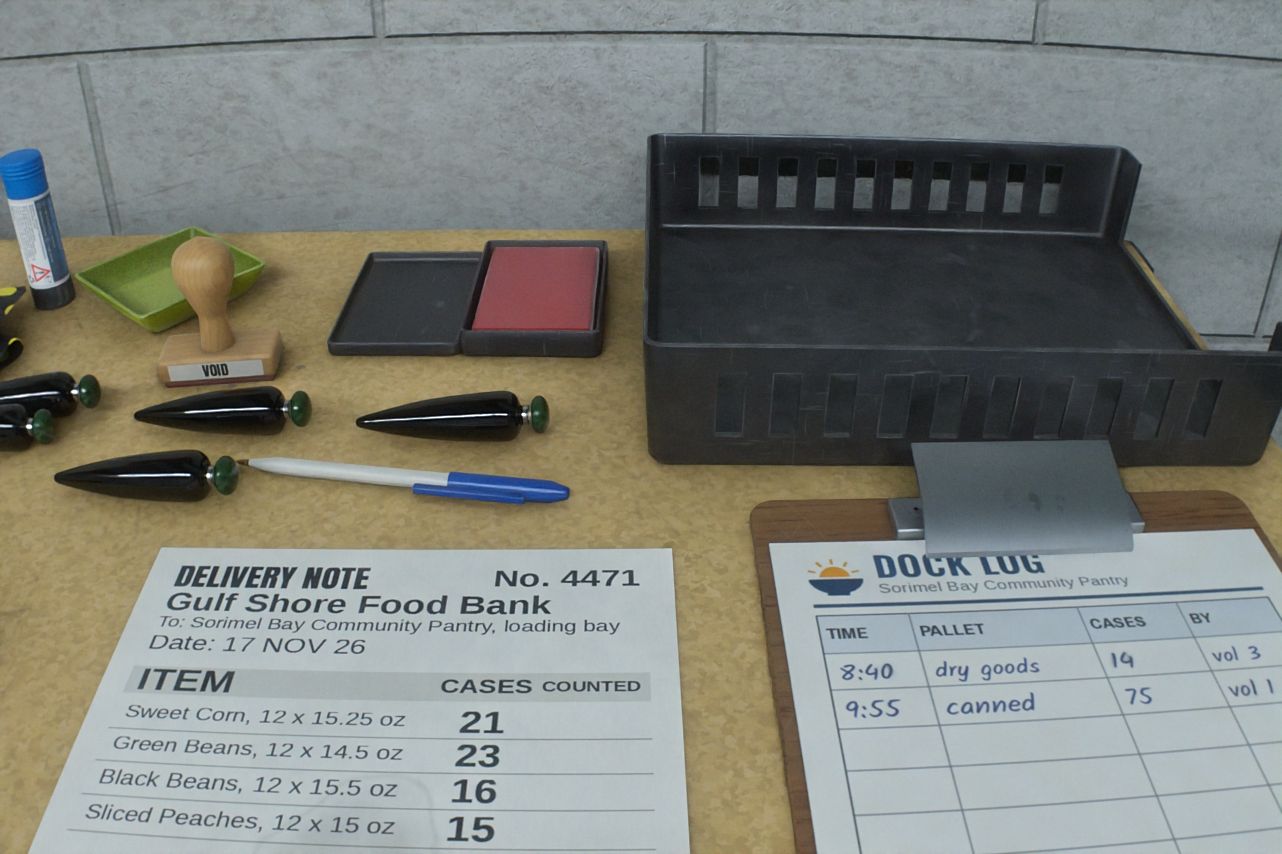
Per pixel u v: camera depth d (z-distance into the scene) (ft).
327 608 1.491
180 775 1.256
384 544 1.604
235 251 2.256
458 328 2.086
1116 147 2.278
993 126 2.372
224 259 1.861
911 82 2.332
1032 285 2.194
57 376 1.844
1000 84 2.322
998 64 2.300
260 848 1.176
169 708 1.341
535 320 2.030
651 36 2.308
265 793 1.238
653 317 1.923
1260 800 1.170
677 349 1.624
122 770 1.259
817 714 1.315
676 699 1.354
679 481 1.716
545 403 1.777
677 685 1.373
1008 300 2.143
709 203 2.498
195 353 1.939
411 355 2.023
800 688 1.349
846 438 1.700
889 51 2.300
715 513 1.652
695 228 2.407
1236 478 1.688
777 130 2.403
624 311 2.148
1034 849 1.142
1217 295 2.552
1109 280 2.212
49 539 1.613
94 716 1.326
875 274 2.234
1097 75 2.297
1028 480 1.577
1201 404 1.838
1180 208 2.444
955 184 2.337
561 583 1.528
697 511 1.656
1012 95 2.333
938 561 1.531
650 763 1.275
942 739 1.275
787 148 2.318
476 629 1.458
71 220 2.570
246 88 2.393
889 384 1.903
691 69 2.341
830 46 2.301
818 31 2.286
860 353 1.616
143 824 1.196
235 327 2.127
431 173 2.485
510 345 2.002
